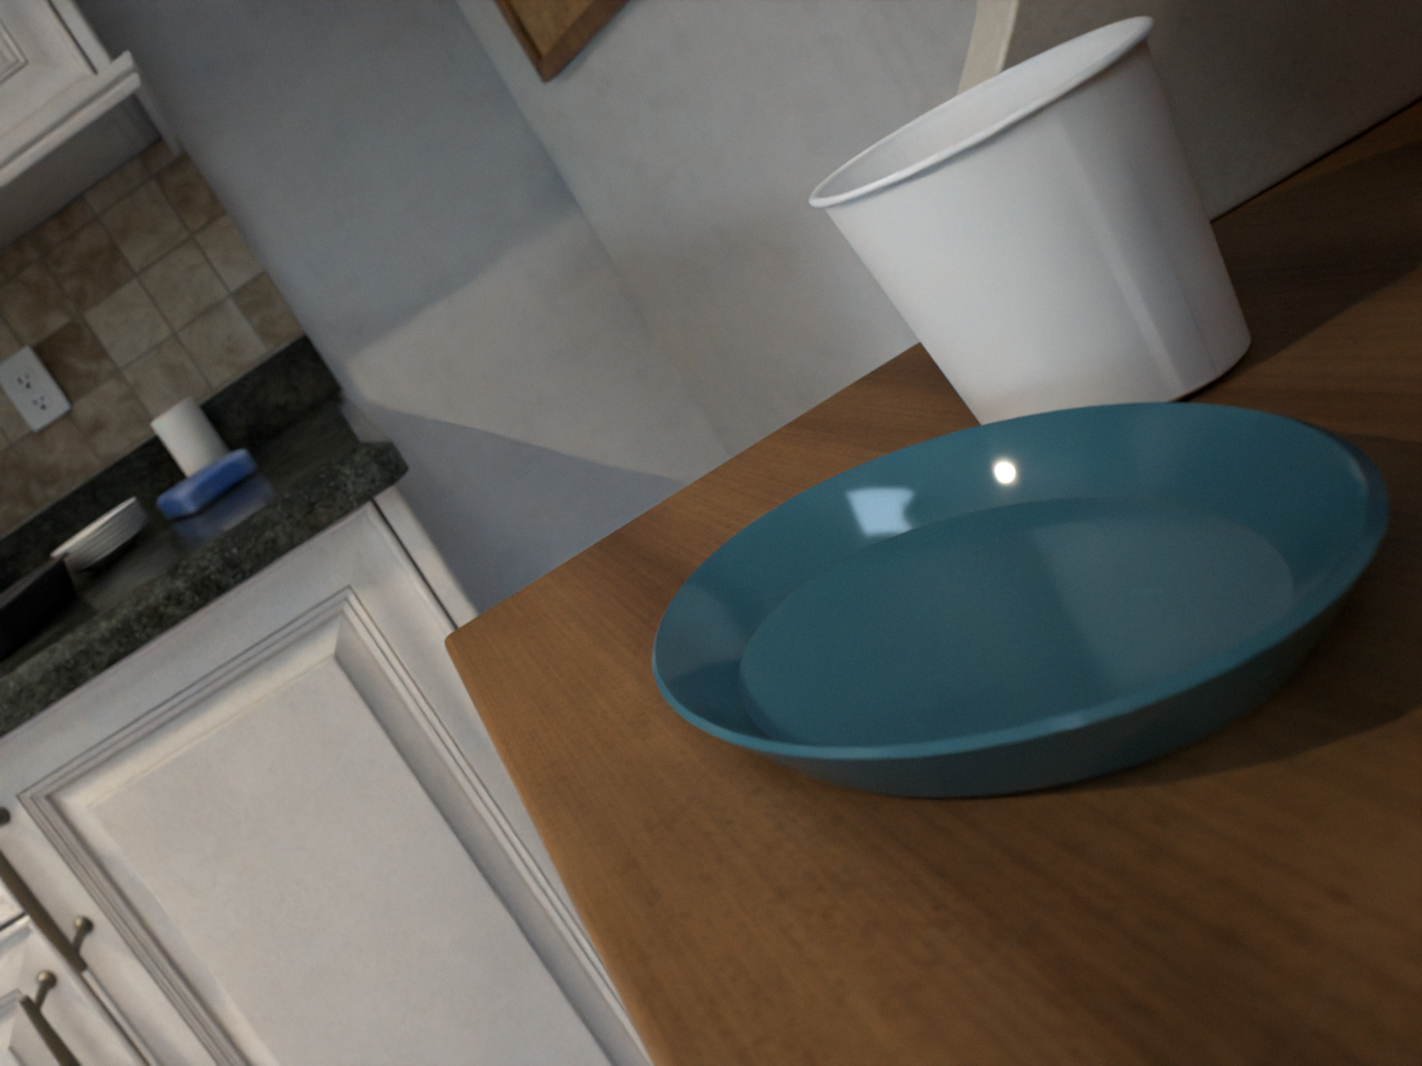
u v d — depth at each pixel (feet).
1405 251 0.794
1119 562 0.640
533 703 0.985
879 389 1.162
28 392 4.375
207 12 4.166
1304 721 0.491
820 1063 0.477
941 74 1.939
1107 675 0.564
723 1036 0.521
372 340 4.374
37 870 2.626
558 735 0.900
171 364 4.387
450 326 4.352
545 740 0.906
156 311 4.350
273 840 2.576
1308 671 0.514
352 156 4.245
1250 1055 0.385
